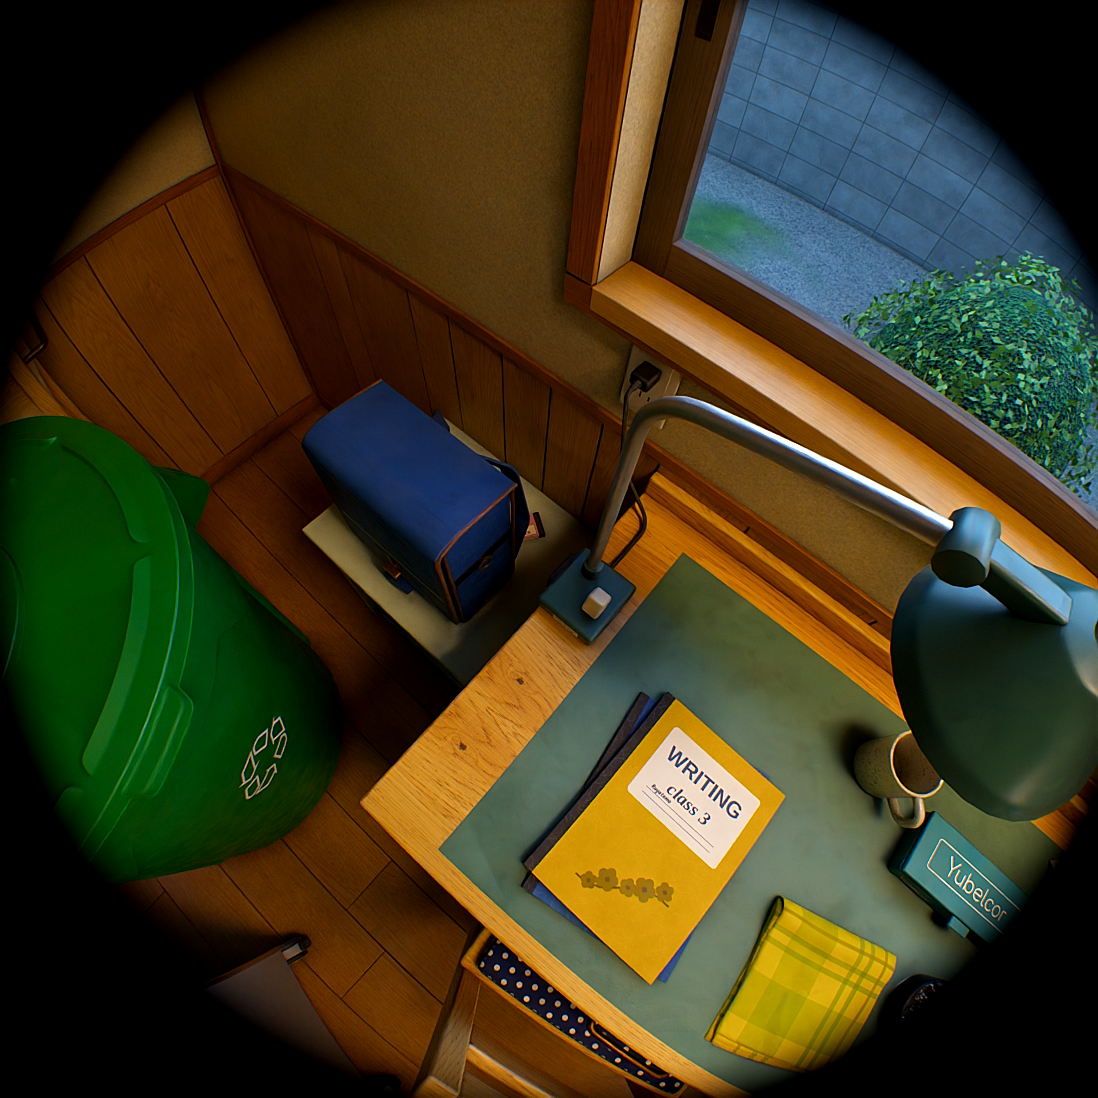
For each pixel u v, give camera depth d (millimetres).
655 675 661
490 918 520
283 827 1057
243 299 1263
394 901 1109
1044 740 218
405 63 526
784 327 548
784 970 509
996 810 238
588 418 780
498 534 771
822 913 545
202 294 1163
